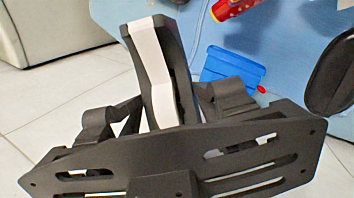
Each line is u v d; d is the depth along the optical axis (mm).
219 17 258
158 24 113
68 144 234
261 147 60
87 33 586
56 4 428
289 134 56
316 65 279
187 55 403
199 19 352
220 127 53
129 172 61
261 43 317
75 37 541
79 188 66
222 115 84
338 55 253
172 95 143
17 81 360
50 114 282
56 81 391
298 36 278
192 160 59
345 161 284
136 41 123
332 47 255
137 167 60
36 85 359
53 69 448
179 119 158
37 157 201
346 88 266
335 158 287
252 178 65
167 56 151
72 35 525
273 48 310
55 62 495
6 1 334
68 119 282
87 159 59
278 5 271
